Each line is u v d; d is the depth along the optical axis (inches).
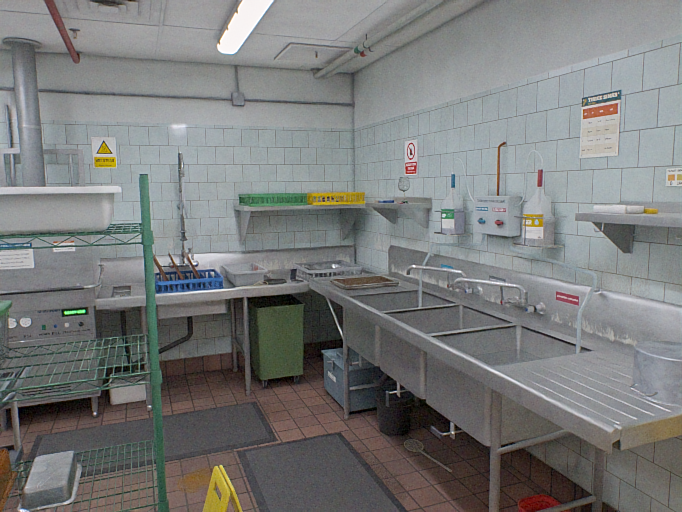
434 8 117.29
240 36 133.97
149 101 172.23
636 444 61.84
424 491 112.49
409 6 124.26
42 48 155.97
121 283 174.29
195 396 166.17
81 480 118.66
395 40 152.76
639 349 72.90
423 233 154.25
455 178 137.21
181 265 178.33
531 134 110.14
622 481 93.75
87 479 119.04
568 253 102.51
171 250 179.90
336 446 131.77
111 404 160.55
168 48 157.91
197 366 187.17
